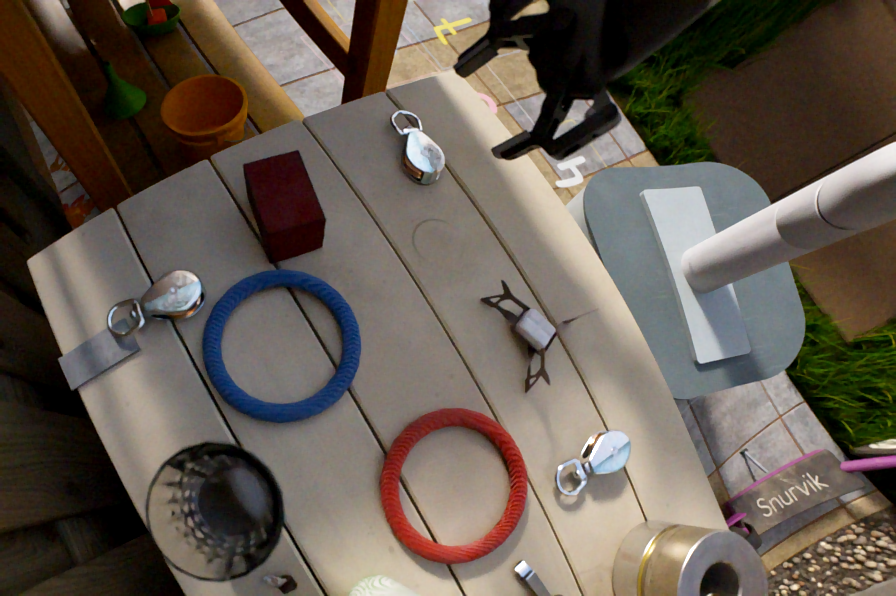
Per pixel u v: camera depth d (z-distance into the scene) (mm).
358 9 378
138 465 350
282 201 319
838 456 947
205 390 360
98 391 353
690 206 637
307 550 352
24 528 351
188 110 672
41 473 377
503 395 370
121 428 352
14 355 428
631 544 349
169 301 341
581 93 254
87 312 358
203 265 367
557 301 380
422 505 359
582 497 367
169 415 355
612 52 233
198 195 372
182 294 342
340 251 372
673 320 625
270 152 378
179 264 366
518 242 383
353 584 352
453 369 369
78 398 640
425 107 392
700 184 654
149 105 740
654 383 380
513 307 378
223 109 691
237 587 347
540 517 363
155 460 351
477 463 364
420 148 364
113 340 354
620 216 636
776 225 483
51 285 358
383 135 386
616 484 370
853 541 930
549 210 389
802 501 860
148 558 515
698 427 930
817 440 948
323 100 947
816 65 1031
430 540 348
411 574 355
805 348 939
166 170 729
